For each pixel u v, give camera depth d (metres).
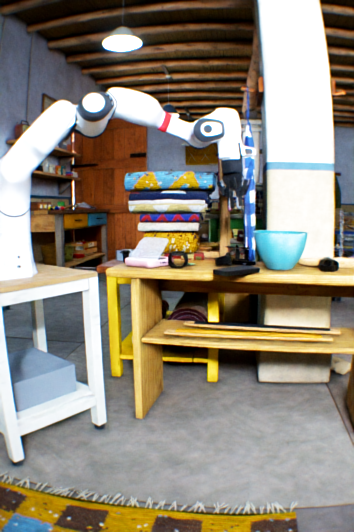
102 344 2.322
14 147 1.240
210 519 0.903
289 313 1.709
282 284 1.492
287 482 1.047
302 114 1.569
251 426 1.390
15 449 1.104
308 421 1.396
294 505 0.934
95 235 5.335
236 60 5.042
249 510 0.938
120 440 1.309
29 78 3.896
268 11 1.507
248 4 3.307
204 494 1.019
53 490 1.014
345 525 0.818
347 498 0.930
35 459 1.163
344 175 9.143
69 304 3.326
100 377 1.357
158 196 1.693
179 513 0.931
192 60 5.136
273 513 0.910
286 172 1.619
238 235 6.548
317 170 1.597
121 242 5.262
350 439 1.242
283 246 1.257
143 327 1.441
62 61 4.696
